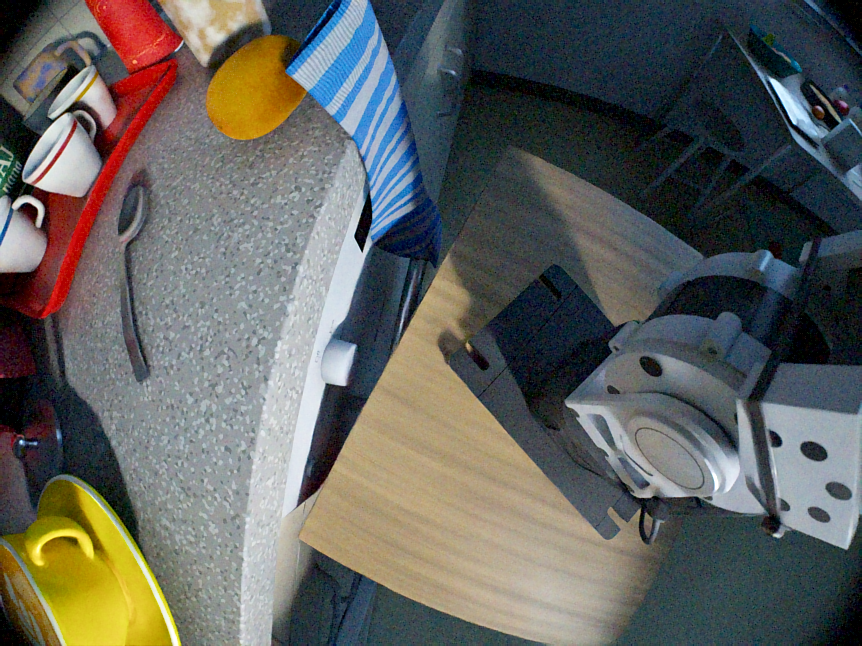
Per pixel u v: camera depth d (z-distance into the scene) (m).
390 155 0.214
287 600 0.241
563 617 0.192
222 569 0.106
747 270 0.070
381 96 0.161
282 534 0.230
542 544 0.208
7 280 0.131
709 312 0.074
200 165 0.153
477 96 1.303
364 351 0.393
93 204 0.140
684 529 0.888
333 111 0.133
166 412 0.122
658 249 0.260
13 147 0.129
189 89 0.174
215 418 0.122
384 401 0.233
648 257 0.258
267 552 0.131
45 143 0.111
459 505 0.216
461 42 0.699
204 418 0.122
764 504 0.051
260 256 0.138
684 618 0.790
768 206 1.219
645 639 0.782
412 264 0.366
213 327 0.131
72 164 0.121
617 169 1.216
